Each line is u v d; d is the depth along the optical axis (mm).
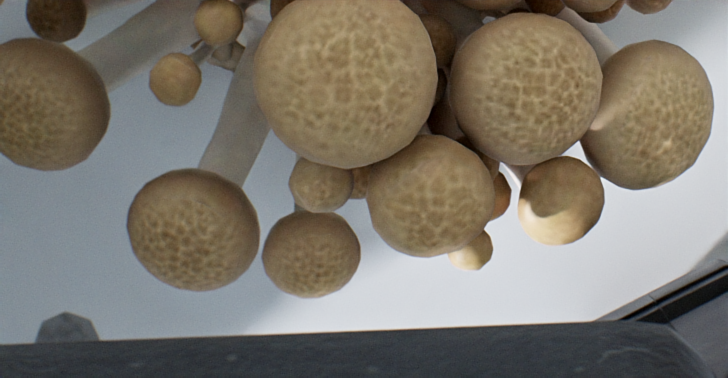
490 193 230
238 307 286
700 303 260
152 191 237
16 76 234
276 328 286
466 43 232
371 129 218
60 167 239
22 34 282
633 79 248
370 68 217
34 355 66
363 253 287
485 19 288
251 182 286
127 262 284
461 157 228
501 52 229
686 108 250
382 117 218
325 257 255
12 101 234
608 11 257
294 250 254
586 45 235
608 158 250
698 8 291
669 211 291
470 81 230
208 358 66
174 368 65
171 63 223
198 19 224
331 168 229
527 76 229
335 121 217
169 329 285
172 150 284
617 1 258
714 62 291
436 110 254
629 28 290
